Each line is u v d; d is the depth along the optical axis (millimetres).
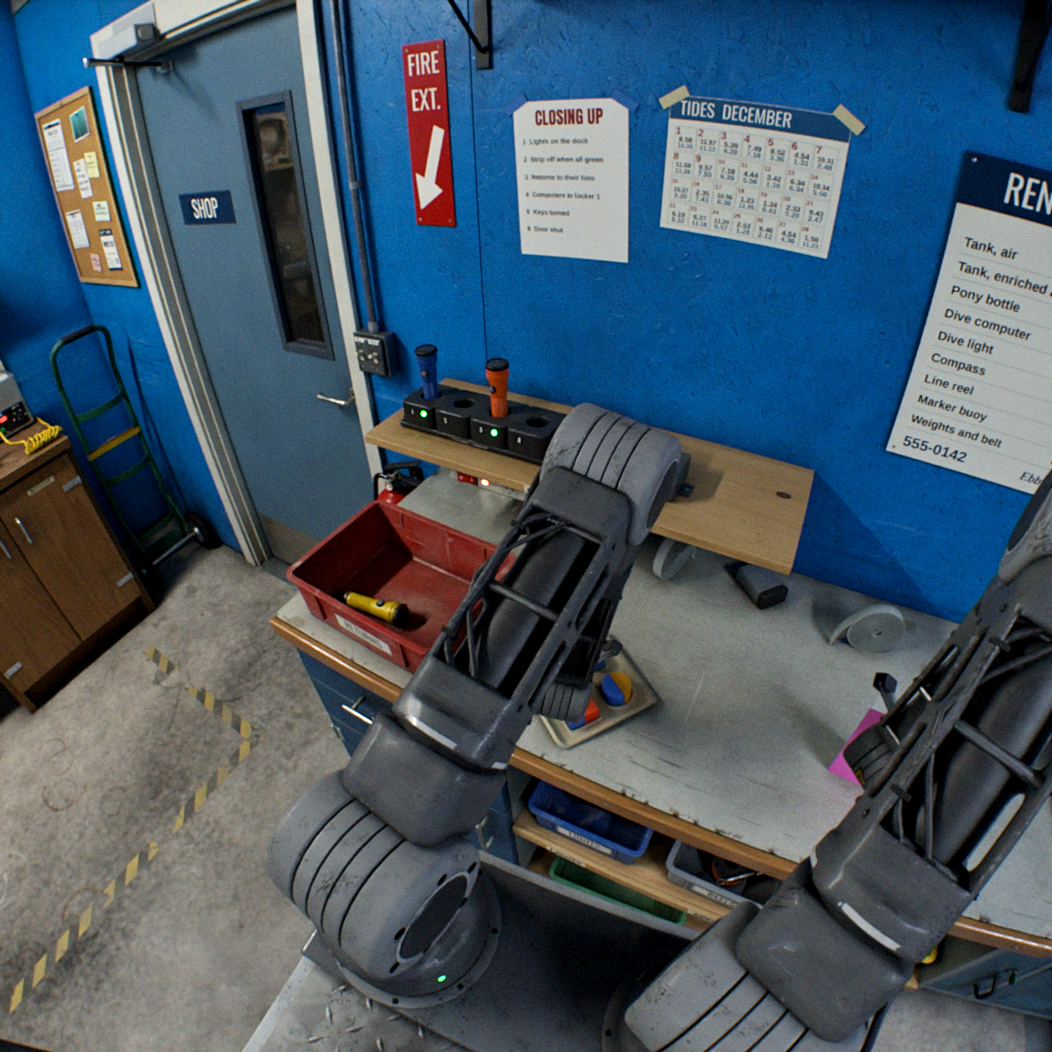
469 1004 398
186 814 1572
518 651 403
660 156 851
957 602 1005
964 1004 1064
